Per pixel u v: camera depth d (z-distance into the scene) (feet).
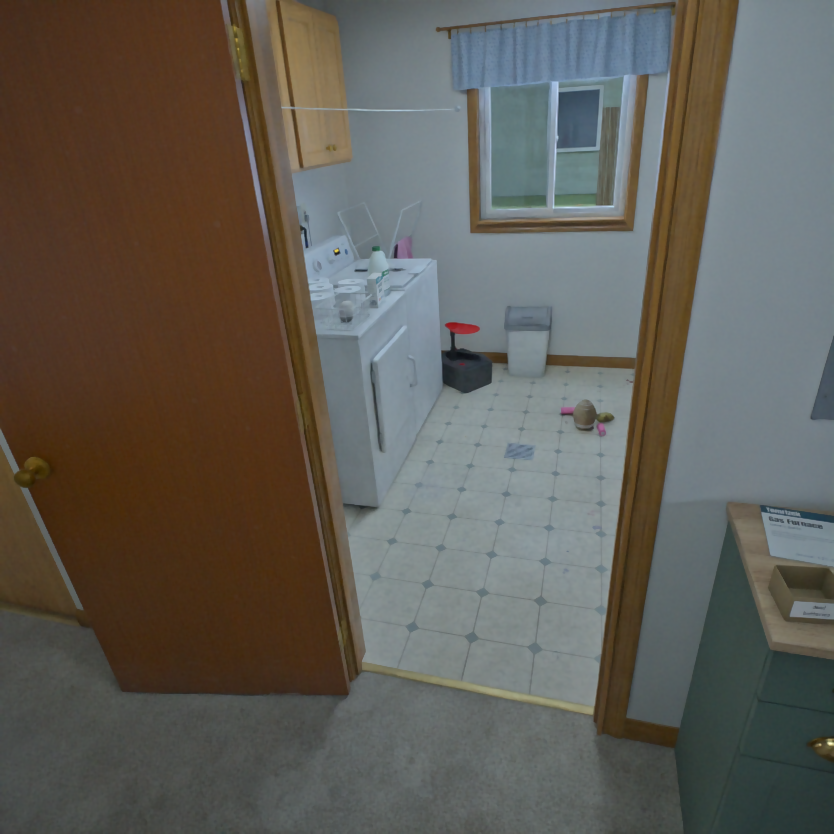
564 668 6.338
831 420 3.707
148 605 5.703
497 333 14.061
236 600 5.595
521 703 5.992
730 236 3.377
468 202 12.816
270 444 4.730
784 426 3.807
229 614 5.692
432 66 11.759
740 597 3.753
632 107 11.319
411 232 13.475
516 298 13.532
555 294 13.243
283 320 4.325
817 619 3.085
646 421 4.021
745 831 3.856
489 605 7.234
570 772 5.326
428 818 5.049
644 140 11.362
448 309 14.114
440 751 5.587
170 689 6.301
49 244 4.057
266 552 5.282
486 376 13.061
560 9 10.745
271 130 3.938
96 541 5.347
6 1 3.383
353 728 5.860
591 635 6.715
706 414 3.912
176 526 5.202
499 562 7.923
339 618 5.905
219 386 4.507
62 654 6.950
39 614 7.557
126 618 5.811
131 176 3.810
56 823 5.194
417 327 10.674
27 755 5.803
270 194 4.051
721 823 3.883
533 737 5.653
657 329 3.716
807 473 3.912
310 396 4.821
